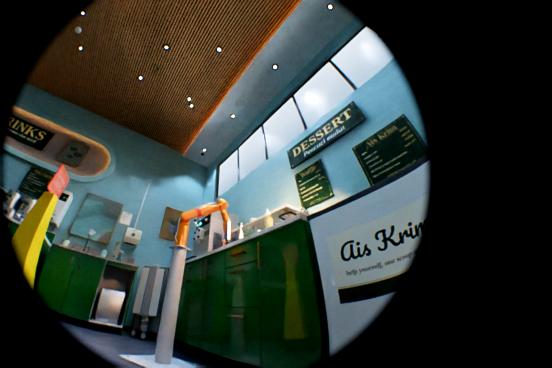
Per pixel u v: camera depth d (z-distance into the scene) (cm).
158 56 281.0
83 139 330.0
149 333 231.3
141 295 222.7
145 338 195.0
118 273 257.7
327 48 236.1
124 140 379.9
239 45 260.9
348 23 210.6
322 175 175.1
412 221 57.5
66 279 186.4
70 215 260.8
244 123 362.0
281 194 216.6
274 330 88.7
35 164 258.6
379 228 68.1
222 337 116.8
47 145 286.8
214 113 349.0
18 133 261.3
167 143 426.7
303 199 184.2
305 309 80.6
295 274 93.4
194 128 388.2
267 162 263.6
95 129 354.5
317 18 215.3
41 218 126.1
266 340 89.5
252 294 112.1
